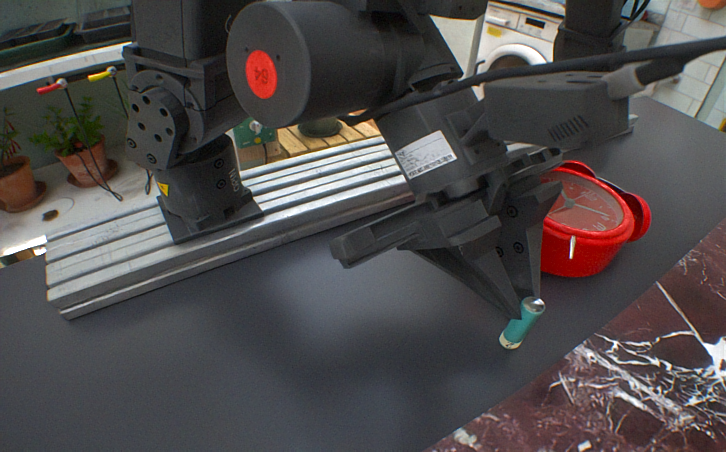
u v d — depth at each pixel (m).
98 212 0.839
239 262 0.305
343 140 1.226
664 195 0.415
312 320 0.267
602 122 0.130
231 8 0.175
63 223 0.804
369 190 0.335
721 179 0.463
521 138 0.145
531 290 0.230
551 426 0.211
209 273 0.294
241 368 0.235
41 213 0.829
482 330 0.266
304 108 0.151
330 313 0.272
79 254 0.262
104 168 0.926
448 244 0.185
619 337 0.261
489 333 0.264
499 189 0.203
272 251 0.316
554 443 0.202
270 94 0.159
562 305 0.285
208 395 0.219
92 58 0.597
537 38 1.575
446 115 0.185
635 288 0.300
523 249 0.225
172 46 0.175
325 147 1.201
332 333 0.260
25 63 0.570
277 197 0.323
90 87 0.945
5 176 0.776
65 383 0.212
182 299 0.273
